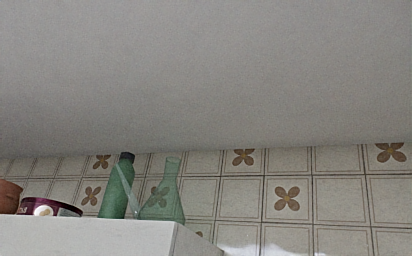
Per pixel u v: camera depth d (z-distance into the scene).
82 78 0.896
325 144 1.047
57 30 0.742
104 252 0.746
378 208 0.909
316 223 0.945
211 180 1.131
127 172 1.078
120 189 1.046
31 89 0.980
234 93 0.868
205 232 1.046
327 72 0.750
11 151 1.466
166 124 1.065
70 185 1.343
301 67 0.747
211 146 1.165
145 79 0.863
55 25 0.728
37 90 0.981
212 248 0.915
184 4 0.633
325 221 0.940
